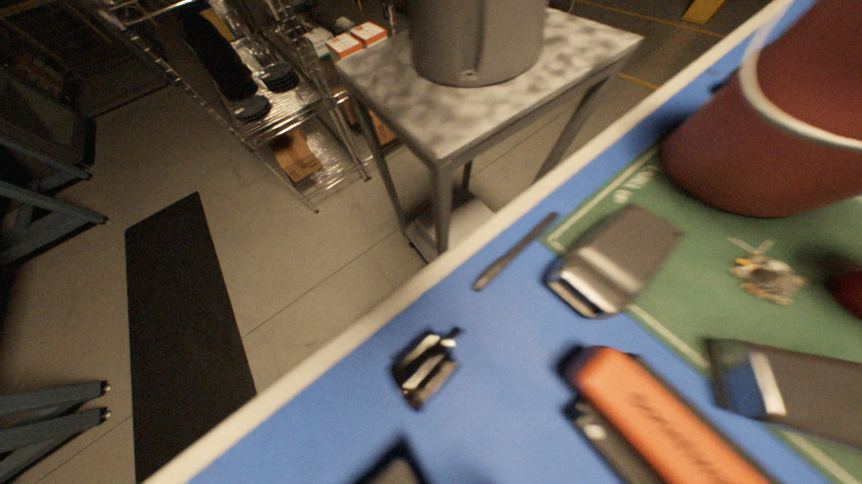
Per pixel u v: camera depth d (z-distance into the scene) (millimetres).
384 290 1117
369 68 374
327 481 160
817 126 146
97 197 1715
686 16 1859
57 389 918
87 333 1198
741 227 205
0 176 1623
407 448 164
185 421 946
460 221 881
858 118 134
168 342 1113
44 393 885
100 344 1161
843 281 170
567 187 250
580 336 183
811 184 165
